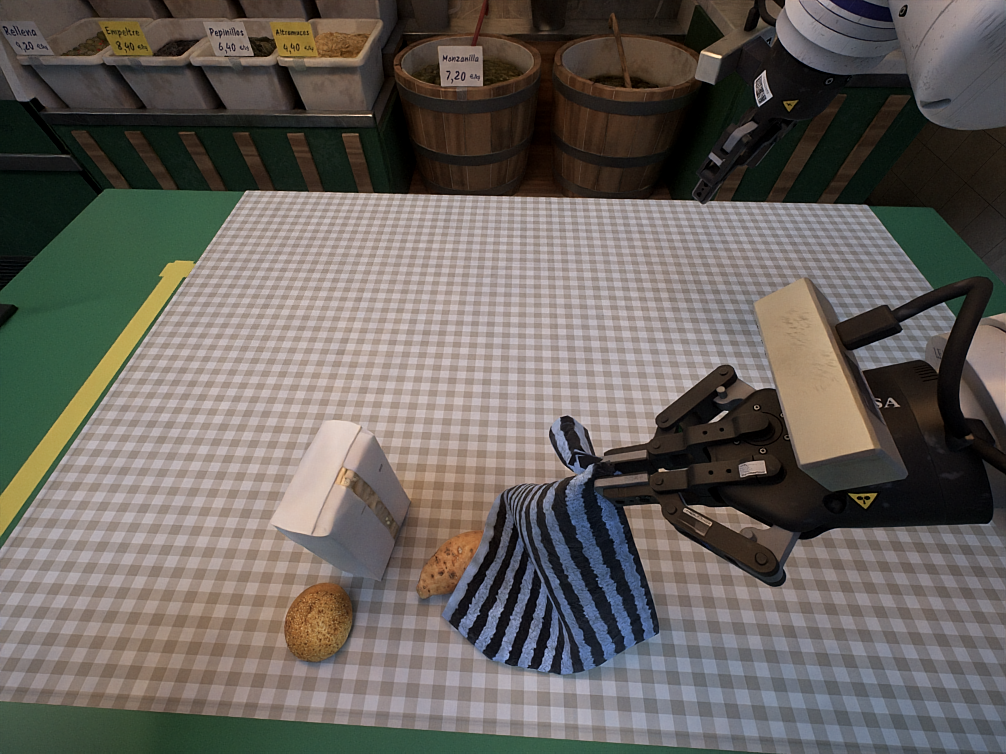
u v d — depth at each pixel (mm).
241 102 1085
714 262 826
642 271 813
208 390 661
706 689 440
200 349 709
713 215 914
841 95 973
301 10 1165
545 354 697
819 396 160
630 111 1070
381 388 661
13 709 436
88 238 885
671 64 1240
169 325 740
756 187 1170
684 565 510
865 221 898
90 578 506
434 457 593
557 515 321
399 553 520
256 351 705
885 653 457
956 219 1728
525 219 911
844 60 338
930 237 868
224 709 434
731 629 471
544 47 1328
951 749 412
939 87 223
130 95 1116
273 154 1143
